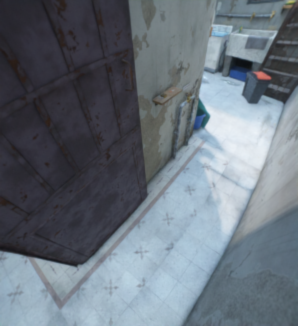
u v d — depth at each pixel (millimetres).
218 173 1861
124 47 595
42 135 529
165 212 1619
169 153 1919
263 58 2680
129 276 1276
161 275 1270
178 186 1790
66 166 688
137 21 690
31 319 1107
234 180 1791
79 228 1003
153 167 1748
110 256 1383
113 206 1221
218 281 999
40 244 776
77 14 413
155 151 1593
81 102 584
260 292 543
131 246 1434
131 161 1101
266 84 2381
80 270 1309
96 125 710
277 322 424
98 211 1087
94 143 756
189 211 1610
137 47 779
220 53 3220
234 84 3203
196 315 950
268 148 2060
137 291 1201
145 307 1128
